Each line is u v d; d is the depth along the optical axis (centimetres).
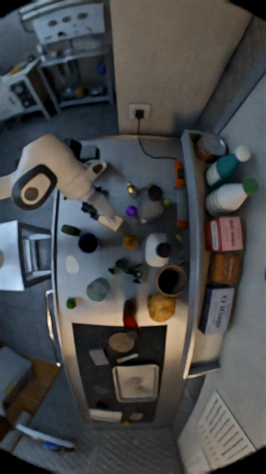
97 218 64.6
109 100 167.7
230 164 29.5
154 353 59.3
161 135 70.4
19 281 72.5
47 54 84.7
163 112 53.8
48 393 79.0
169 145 68.1
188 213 65.3
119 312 61.3
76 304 61.3
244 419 12.1
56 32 52.8
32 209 31.1
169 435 43.2
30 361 135.5
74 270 62.3
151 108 51.9
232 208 31.0
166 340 60.0
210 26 11.3
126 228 64.4
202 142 36.0
